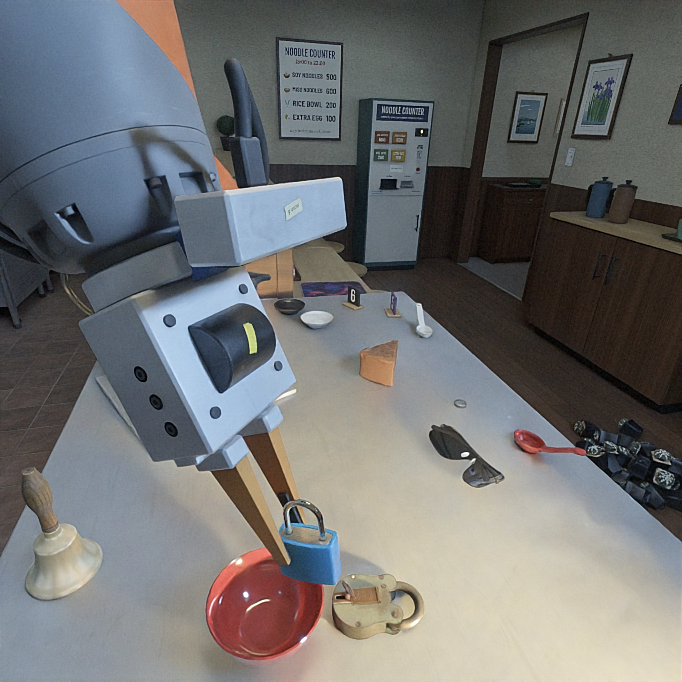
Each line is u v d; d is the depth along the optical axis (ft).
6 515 5.426
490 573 1.834
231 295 0.789
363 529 2.013
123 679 1.445
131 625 1.600
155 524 2.001
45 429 6.932
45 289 12.486
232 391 0.739
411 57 13.637
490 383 3.213
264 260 4.425
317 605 1.545
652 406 7.999
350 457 2.447
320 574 0.842
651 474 6.228
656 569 1.877
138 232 0.634
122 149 0.587
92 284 0.668
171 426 0.690
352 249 15.841
